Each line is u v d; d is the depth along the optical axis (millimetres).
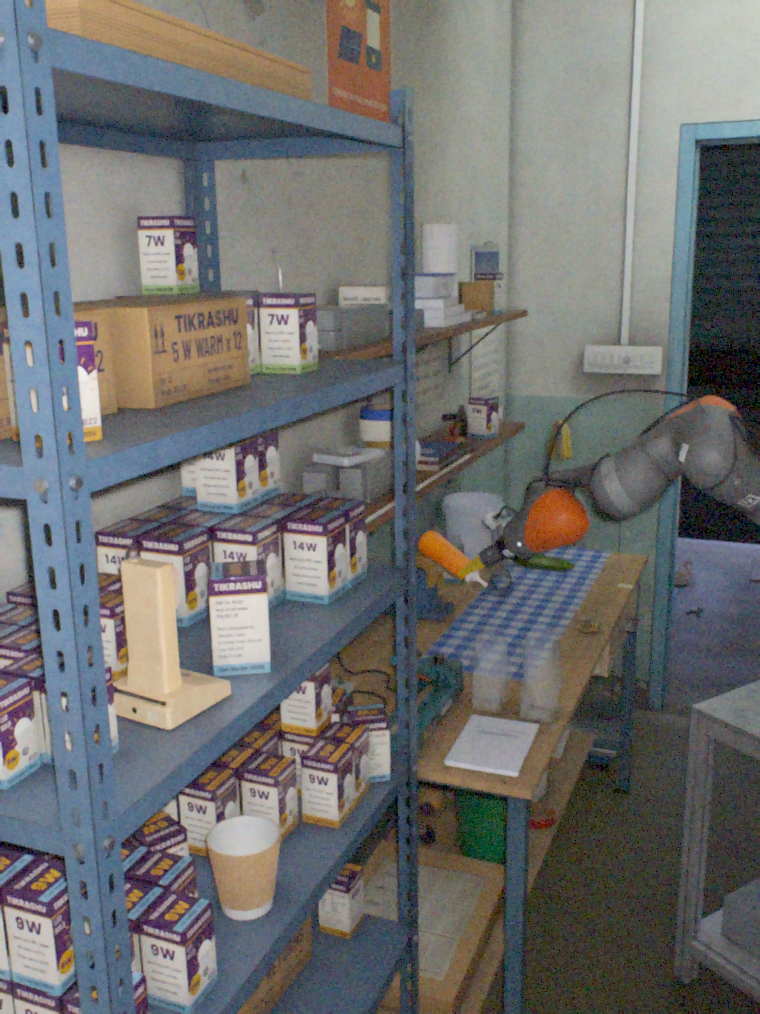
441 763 1896
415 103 2688
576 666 2322
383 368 1564
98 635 939
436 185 2891
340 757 1603
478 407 2904
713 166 5544
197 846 1550
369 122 1425
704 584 5296
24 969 1110
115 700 1207
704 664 4292
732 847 2993
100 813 965
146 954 1231
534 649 2421
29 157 806
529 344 3709
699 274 5709
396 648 1914
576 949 2570
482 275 2849
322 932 1919
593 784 3353
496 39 3312
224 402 1241
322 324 1948
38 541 897
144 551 1492
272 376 1487
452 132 2983
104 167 1525
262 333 1518
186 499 1704
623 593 2801
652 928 2644
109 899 990
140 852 1358
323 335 1950
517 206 3608
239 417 1155
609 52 3373
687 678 4157
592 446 3711
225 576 1299
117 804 1020
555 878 2859
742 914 2331
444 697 2067
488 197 3372
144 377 1185
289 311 1493
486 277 2845
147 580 1162
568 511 2184
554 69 3451
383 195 2536
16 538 1414
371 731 1730
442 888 2428
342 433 2421
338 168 2282
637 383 3596
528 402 3762
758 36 3198
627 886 2819
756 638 4565
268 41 1947
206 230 1754
